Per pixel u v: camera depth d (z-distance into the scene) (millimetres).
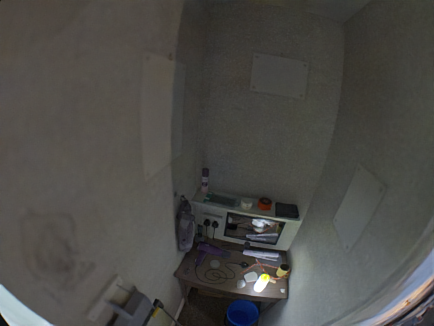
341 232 531
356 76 541
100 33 221
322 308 405
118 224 406
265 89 819
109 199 368
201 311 1130
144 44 371
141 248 533
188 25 562
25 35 63
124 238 434
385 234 281
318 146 851
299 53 707
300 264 821
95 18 188
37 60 113
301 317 506
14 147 110
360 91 520
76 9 133
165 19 411
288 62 740
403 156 272
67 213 232
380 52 331
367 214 400
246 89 842
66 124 218
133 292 458
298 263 856
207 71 851
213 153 1010
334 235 578
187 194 985
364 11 335
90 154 293
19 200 118
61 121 205
